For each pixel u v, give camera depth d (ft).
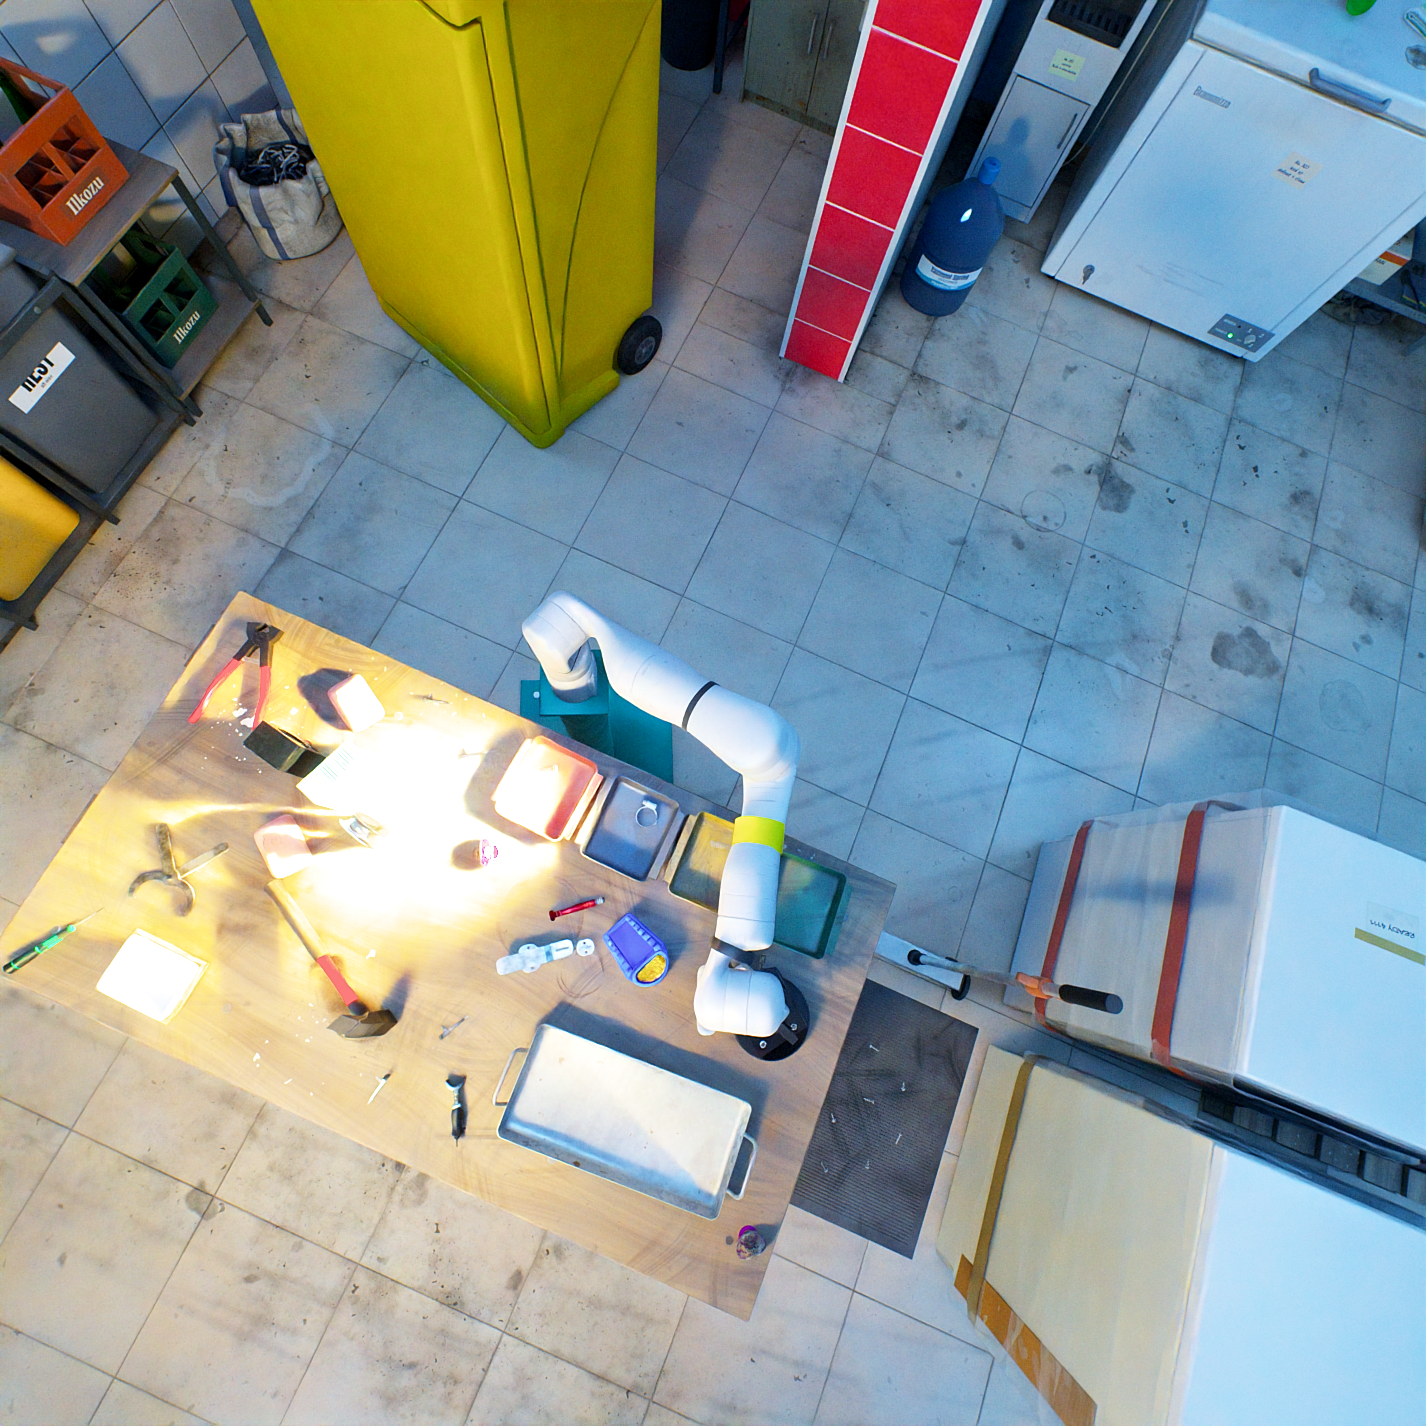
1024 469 8.155
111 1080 5.774
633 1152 3.490
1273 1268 3.665
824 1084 3.661
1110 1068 6.531
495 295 5.789
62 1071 5.758
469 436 7.595
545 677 4.536
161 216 7.389
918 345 8.473
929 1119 6.263
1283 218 7.299
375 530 7.218
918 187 5.944
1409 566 8.311
